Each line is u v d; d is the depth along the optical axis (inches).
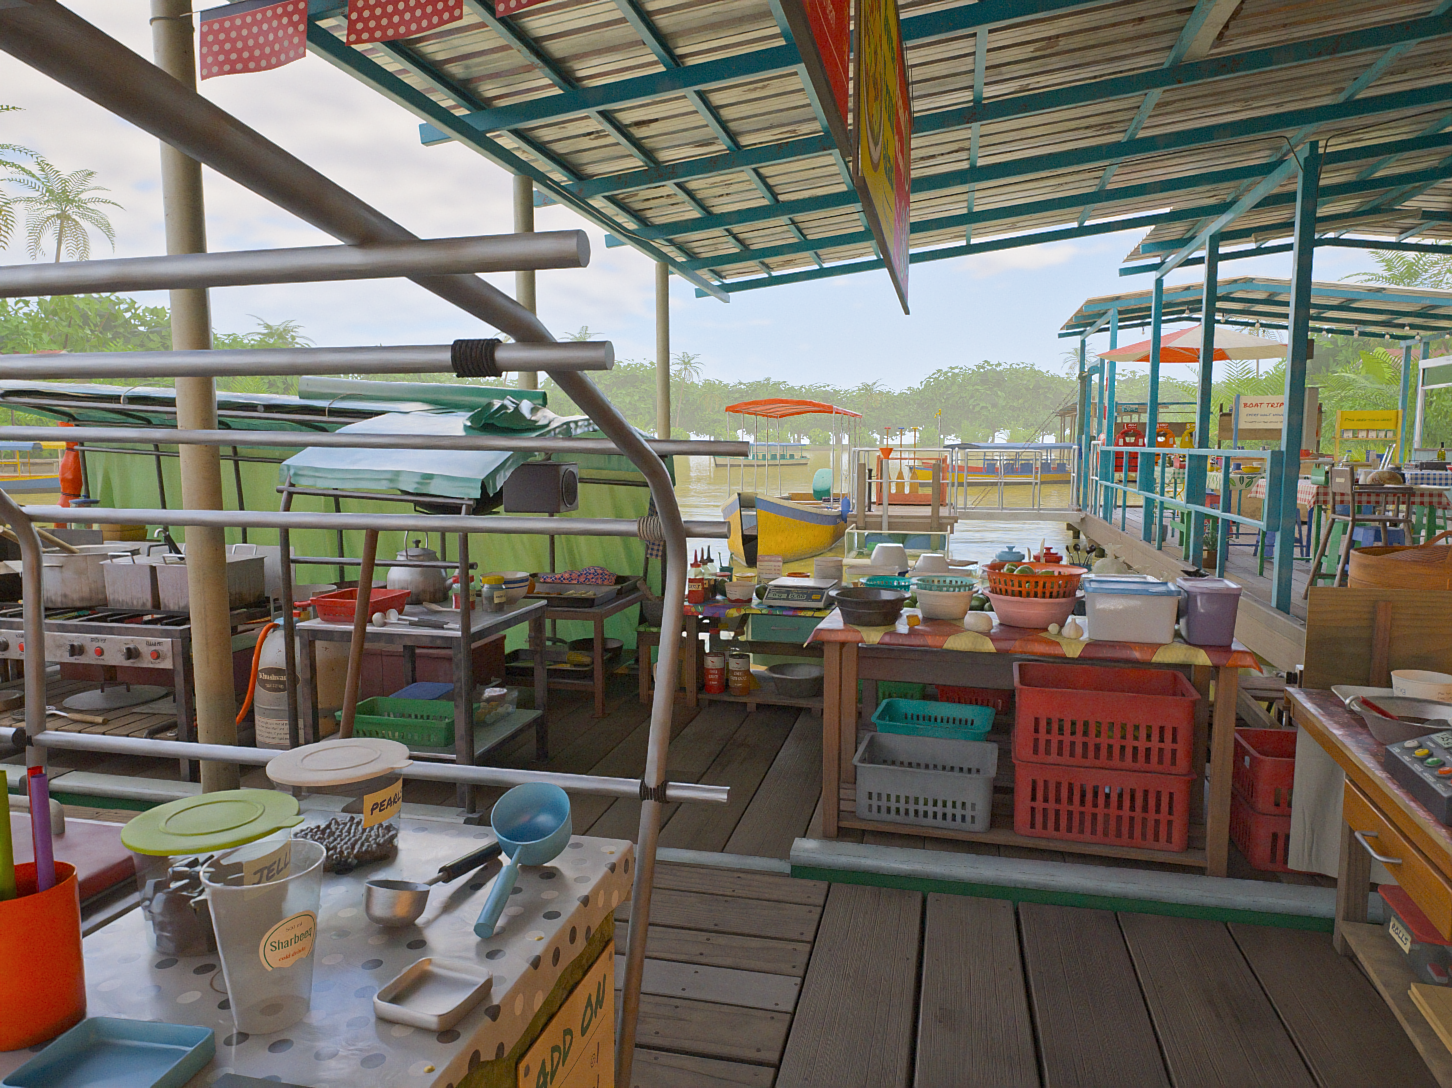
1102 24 150.53
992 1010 68.22
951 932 79.05
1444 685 77.00
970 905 83.65
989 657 106.91
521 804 43.00
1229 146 227.63
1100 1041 64.62
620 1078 48.27
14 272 22.28
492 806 106.13
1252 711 108.16
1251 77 182.16
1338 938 75.73
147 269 21.34
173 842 33.80
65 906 29.80
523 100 153.72
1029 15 131.93
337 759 42.67
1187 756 89.02
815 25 53.85
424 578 115.61
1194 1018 67.22
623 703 148.10
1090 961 74.60
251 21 89.16
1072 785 107.84
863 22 80.66
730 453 42.53
